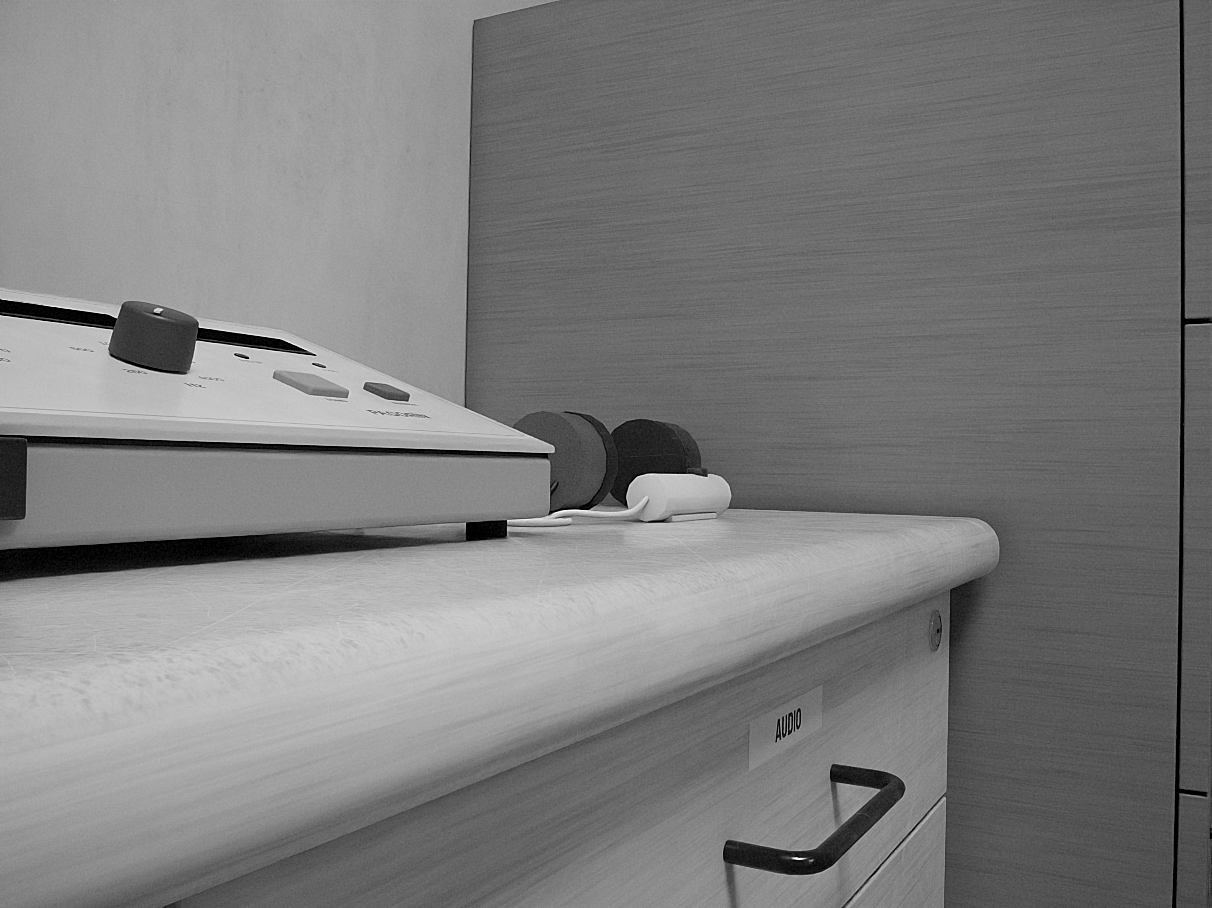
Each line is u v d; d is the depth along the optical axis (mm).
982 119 778
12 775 143
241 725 176
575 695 262
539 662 250
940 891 736
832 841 419
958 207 785
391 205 915
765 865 406
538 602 269
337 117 858
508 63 985
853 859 561
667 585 324
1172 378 714
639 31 919
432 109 960
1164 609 713
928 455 792
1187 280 712
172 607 232
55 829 145
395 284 920
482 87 999
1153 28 724
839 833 428
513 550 403
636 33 920
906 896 656
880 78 816
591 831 329
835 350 828
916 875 677
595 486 713
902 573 525
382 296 906
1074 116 747
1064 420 747
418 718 212
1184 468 711
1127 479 726
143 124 703
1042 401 754
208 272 750
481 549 405
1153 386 719
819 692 510
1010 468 763
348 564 337
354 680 201
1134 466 724
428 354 958
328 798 190
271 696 184
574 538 475
